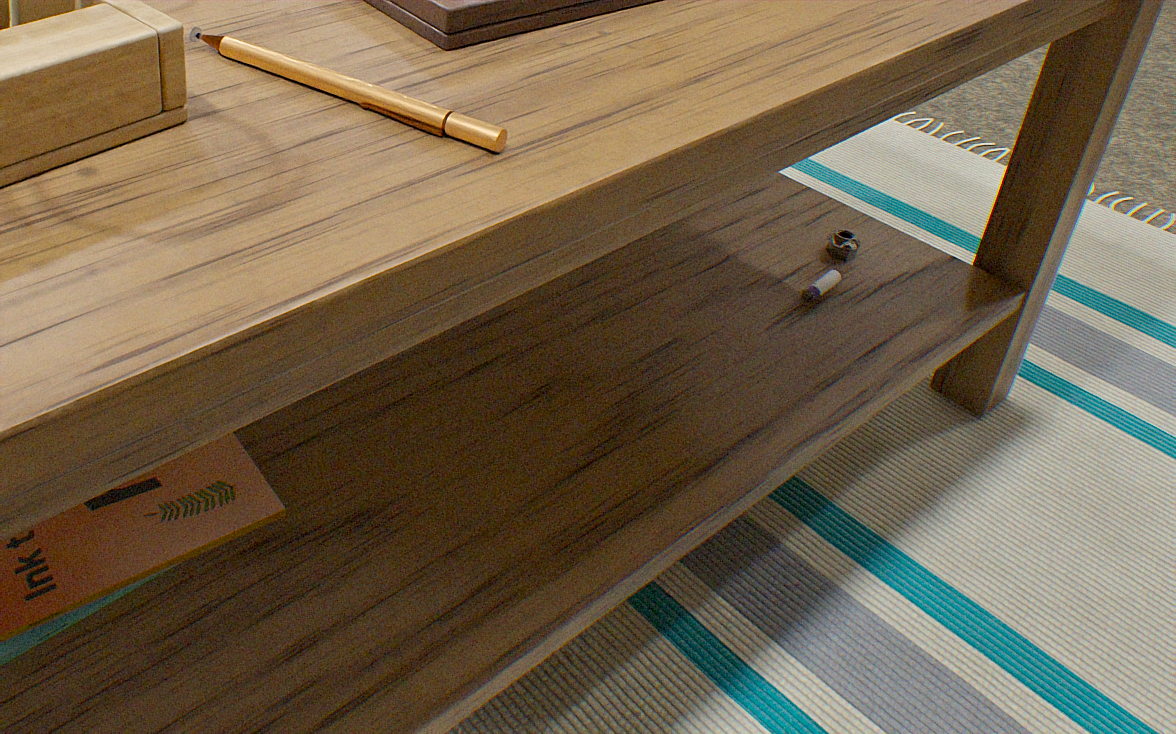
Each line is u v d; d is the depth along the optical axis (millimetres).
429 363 730
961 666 678
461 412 688
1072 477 823
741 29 489
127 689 514
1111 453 847
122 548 576
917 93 584
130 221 336
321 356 315
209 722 501
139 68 372
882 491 806
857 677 670
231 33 472
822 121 448
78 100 360
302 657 532
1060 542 767
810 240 875
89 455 274
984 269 845
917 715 648
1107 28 733
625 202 381
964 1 528
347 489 629
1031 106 786
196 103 411
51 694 511
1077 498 804
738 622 703
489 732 633
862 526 776
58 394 266
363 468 644
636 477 642
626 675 667
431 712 507
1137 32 731
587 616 563
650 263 841
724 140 406
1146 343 971
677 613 708
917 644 691
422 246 328
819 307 795
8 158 349
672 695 656
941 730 640
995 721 646
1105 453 847
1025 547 763
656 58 458
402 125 398
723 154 409
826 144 541
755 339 760
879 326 777
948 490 809
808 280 825
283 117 402
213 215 340
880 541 765
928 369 749
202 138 386
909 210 1166
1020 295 816
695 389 712
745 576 735
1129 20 721
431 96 420
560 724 638
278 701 511
